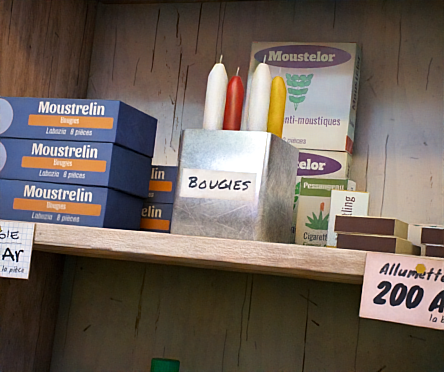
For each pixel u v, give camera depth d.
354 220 0.731
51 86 1.118
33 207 0.867
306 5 1.095
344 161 0.993
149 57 1.169
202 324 1.084
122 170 0.866
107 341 1.130
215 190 0.795
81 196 0.852
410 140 1.021
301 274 0.850
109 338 1.129
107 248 0.771
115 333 1.127
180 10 1.162
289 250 0.708
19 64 1.056
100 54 1.198
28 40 1.070
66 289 1.164
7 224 0.811
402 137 1.025
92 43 1.201
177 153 1.132
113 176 0.850
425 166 1.010
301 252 0.704
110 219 0.854
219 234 0.787
